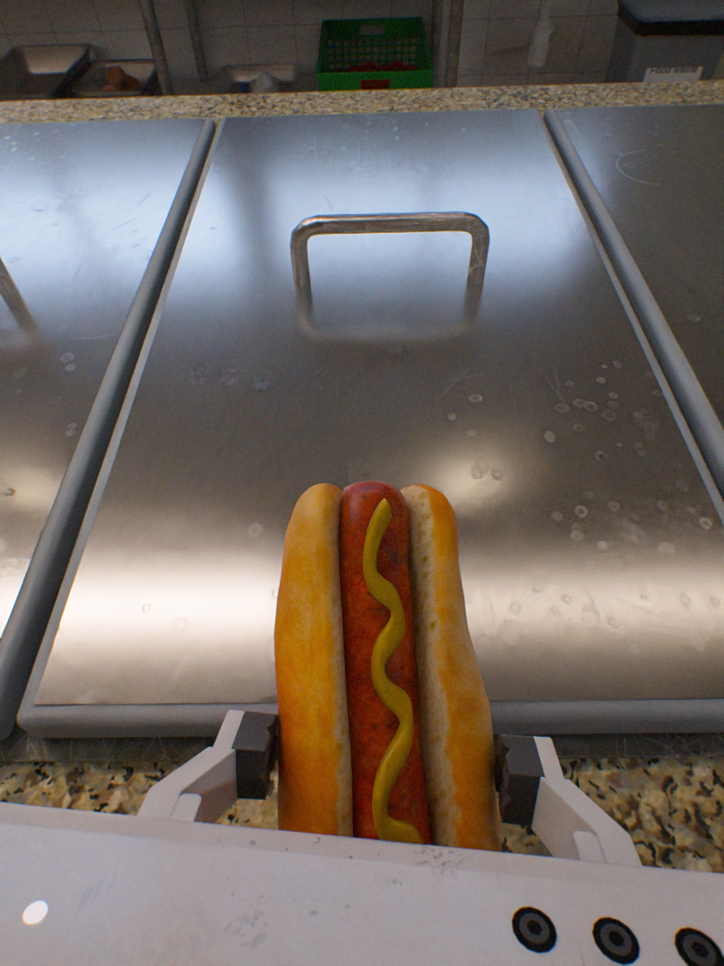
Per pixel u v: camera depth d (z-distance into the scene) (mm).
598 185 490
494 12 2427
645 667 242
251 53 2537
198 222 469
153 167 531
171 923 111
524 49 2527
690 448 314
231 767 164
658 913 116
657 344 376
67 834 127
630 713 233
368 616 173
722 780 239
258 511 295
